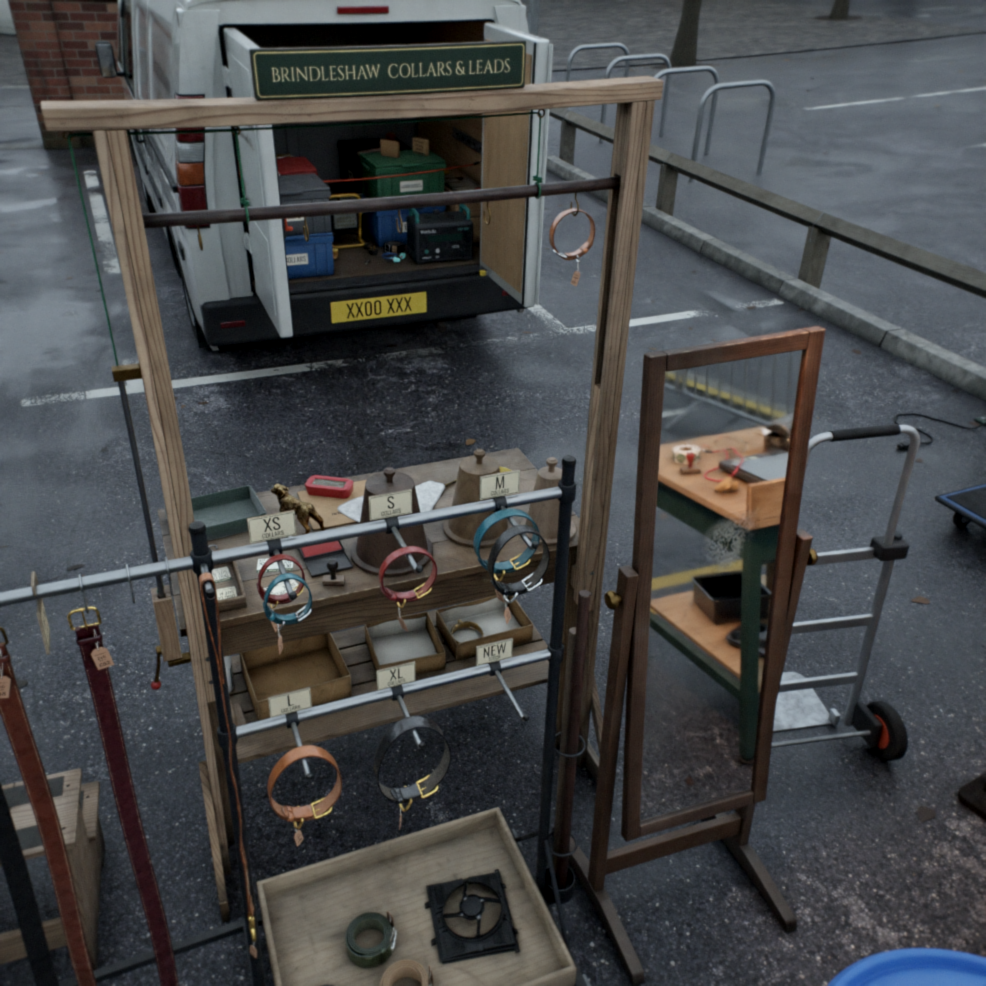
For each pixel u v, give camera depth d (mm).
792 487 2116
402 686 1950
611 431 2380
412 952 2316
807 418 2054
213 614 1697
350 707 1915
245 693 2865
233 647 2426
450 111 1868
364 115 1817
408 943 2334
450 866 2508
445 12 4621
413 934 2353
